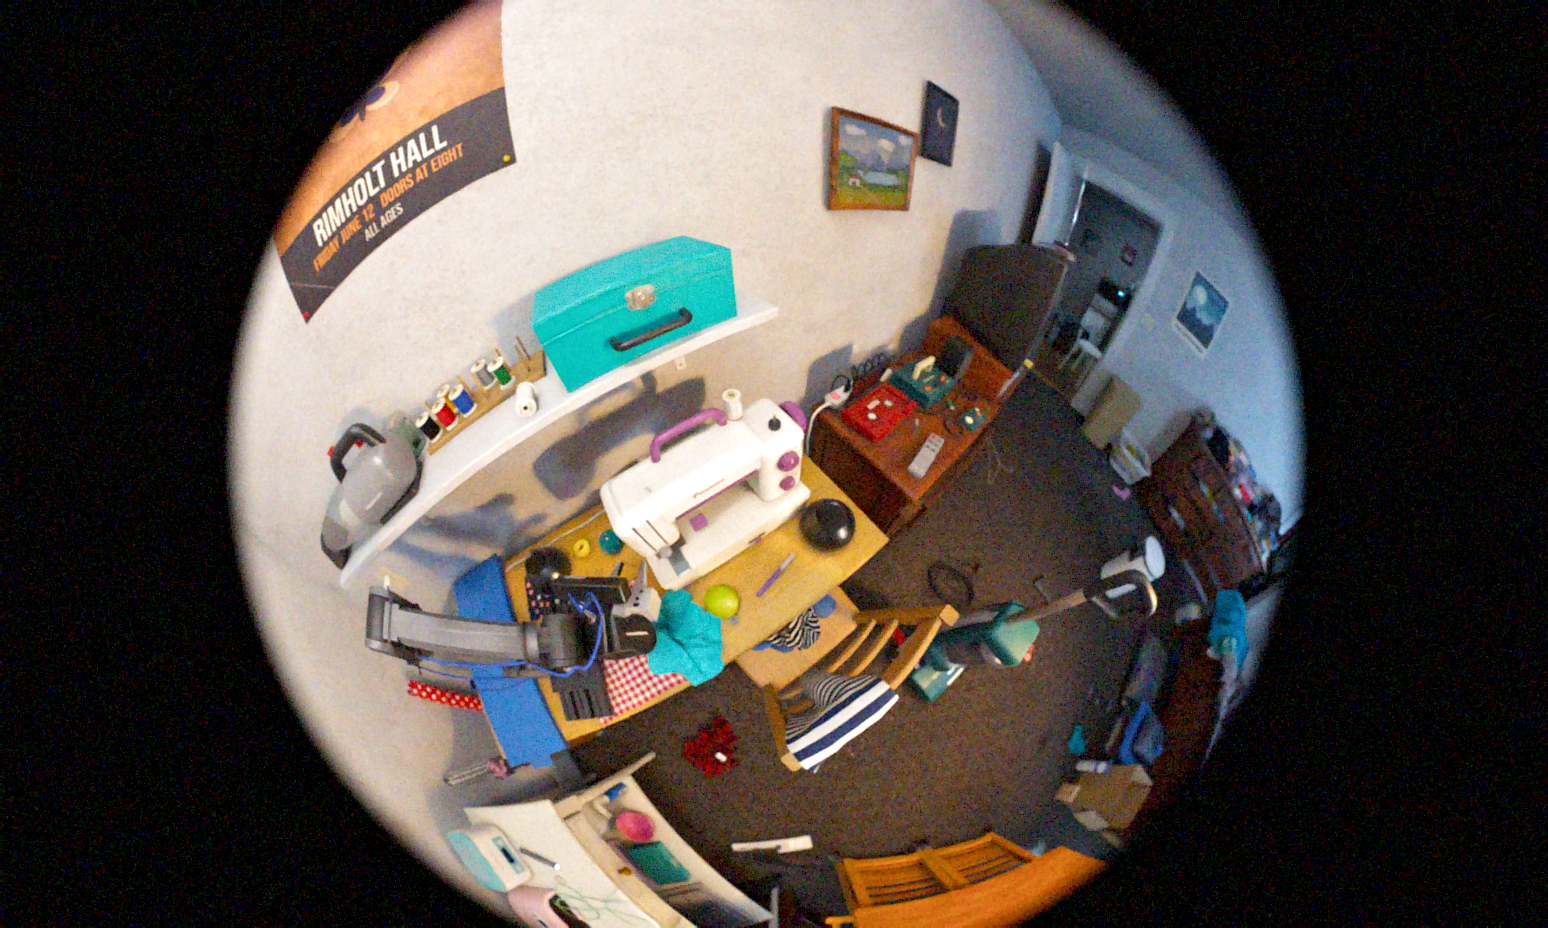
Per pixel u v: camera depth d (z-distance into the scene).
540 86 0.120
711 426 0.506
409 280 0.186
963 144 0.553
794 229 0.568
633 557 0.647
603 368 0.355
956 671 0.912
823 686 0.440
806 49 0.223
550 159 0.227
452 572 0.519
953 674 0.906
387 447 0.196
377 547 0.189
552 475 0.611
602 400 0.586
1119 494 1.355
